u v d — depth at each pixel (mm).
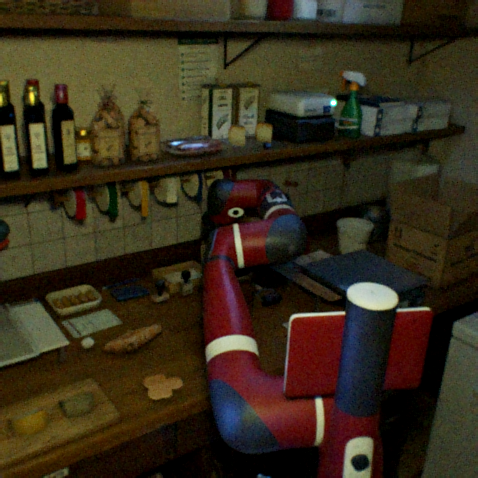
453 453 1947
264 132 1883
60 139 1436
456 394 1889
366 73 2285
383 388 1021
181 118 1867
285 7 1670
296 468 1823
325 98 1909
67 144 1448
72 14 1338
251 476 1841
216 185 1646
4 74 1514
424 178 2154
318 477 1072
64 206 1722
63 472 1214
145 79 1749
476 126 2300
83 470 1244
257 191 1651
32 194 1653
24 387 1377
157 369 1467
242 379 1053
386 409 2057
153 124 1571
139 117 1557
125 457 1303
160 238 1962
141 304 1781
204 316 1184
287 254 1278
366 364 925
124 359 1502
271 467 1891
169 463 1694
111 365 1475
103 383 1404
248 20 1608
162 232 1958
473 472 1892
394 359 997
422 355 1008
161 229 1952
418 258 1991
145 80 1750
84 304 1712
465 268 2025
